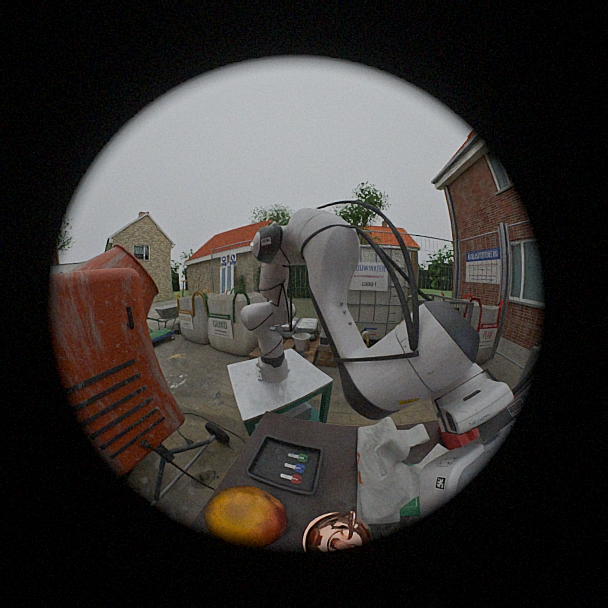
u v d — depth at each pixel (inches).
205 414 31.65
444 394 3.69
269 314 21.87
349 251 7.85
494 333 27.50
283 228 12.03
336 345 7.46
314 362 64.87
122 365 5.29
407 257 4.54
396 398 4.06
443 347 2.99
